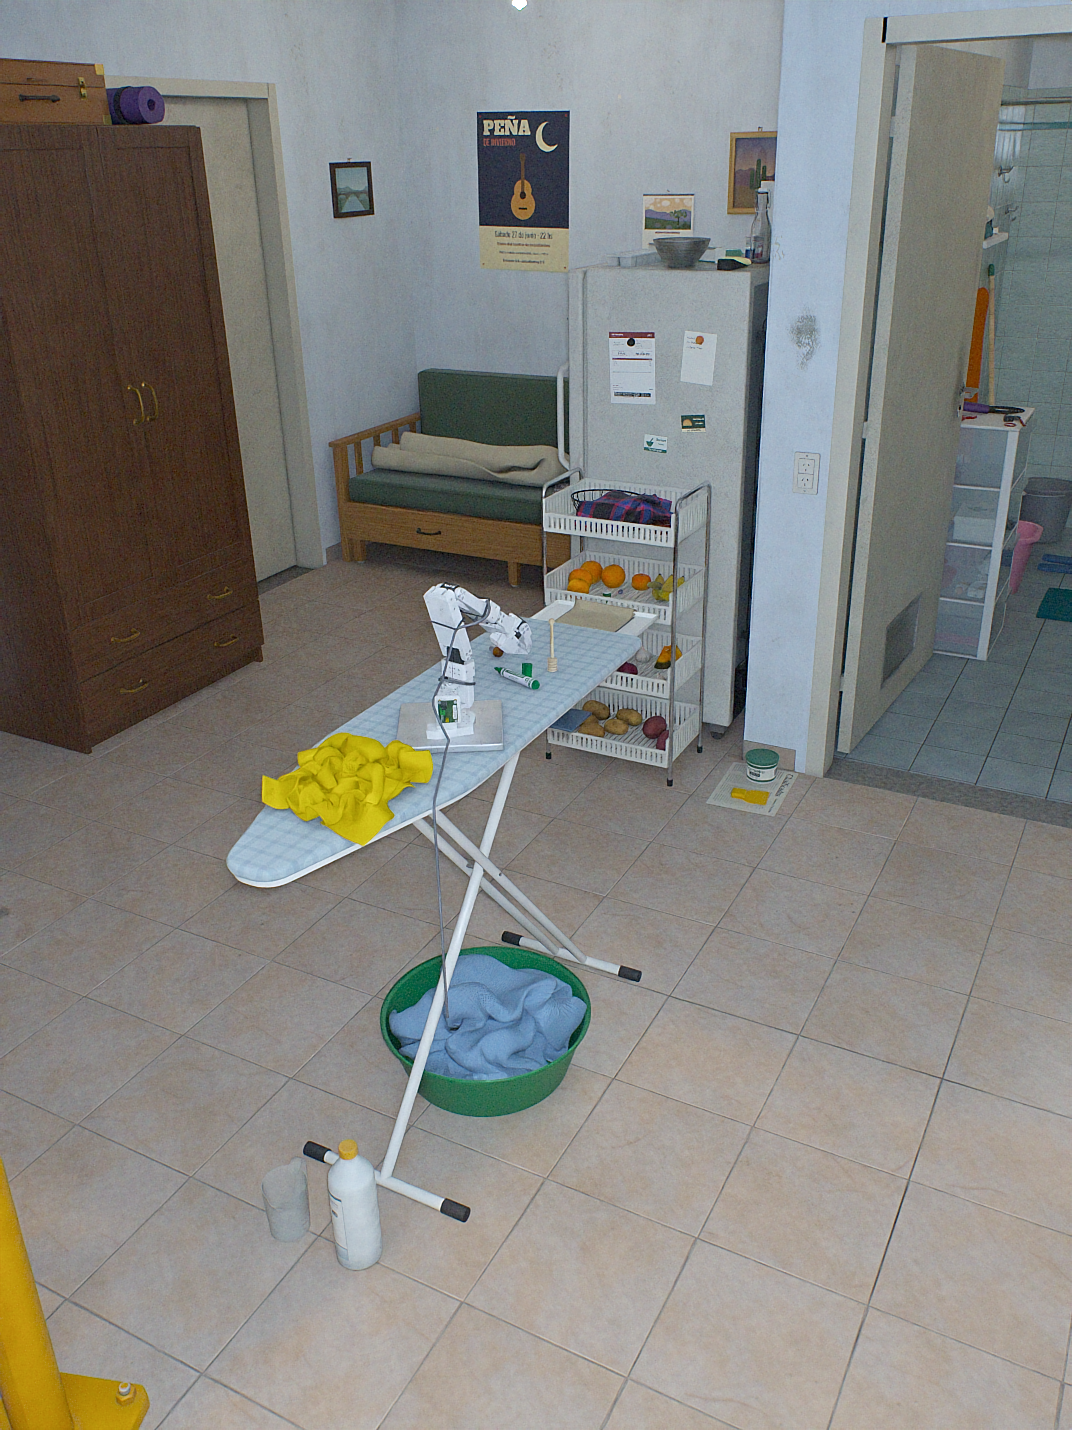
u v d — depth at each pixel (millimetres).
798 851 3398
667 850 3418
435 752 2095
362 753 1960
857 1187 2303
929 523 4184
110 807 3720
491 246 5805
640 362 3621
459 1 5431
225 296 5114
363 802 1874
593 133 5372
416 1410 1915
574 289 3633
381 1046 2696
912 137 3188
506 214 5708
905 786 3725
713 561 3756
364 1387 1953
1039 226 5698
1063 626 4908
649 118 5233
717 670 3894
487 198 5722
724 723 3956
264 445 5497
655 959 2962
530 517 5318
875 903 3158
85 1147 2441
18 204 3435
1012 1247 2170
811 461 3420
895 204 3237
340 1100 2546
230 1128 2480
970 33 2852
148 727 4236
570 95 5356
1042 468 6094
